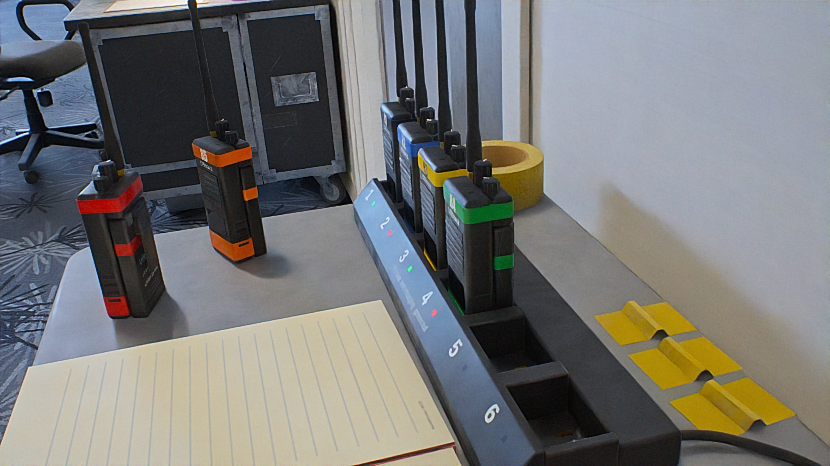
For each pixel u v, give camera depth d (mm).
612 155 817
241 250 790
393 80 2470
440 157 643
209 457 517
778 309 593
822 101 514
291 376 601
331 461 504
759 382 631
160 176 2608
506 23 1015
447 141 638
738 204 620
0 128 4053
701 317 700
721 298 664
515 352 595
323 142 2704
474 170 572
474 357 533
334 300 717
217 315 706
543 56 952
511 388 507
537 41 962
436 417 539
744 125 597
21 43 3390
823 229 532
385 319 674
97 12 2433
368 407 556
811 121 527
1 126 4087
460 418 511
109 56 2418
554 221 842
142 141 2550
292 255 808
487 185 555
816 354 559
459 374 537
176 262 810
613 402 493
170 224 2764
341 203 2840
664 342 611
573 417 522
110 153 680
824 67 507
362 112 2528
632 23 734
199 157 775
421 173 671
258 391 585
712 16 613
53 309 738
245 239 790
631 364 598
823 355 552
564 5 871
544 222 842
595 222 884
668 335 631
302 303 716
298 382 593
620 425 472
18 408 589
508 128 1072
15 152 3657
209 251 829
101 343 675
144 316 707
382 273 732
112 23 2366
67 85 4857
